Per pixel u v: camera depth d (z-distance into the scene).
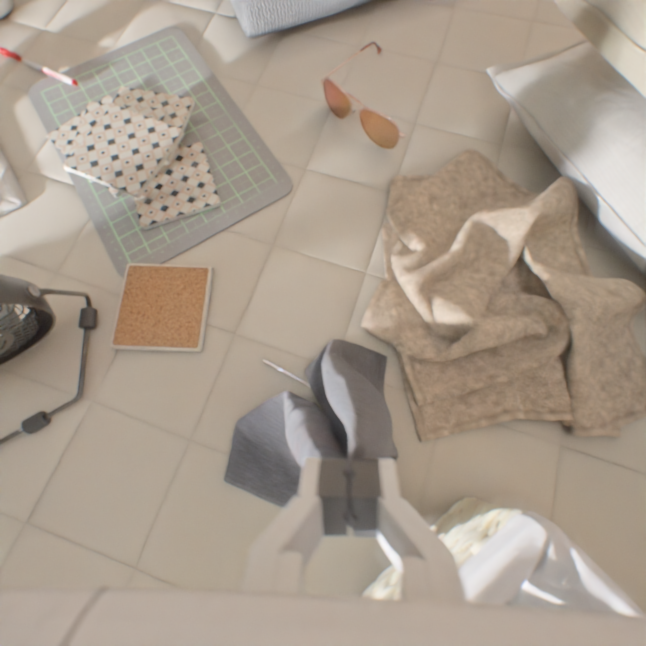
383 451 0.184
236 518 0.343
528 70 0.412
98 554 0.337
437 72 0.515
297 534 0.099
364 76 0.516
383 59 0.525
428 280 0.368
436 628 0.070
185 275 0.412
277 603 0.075
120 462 0.361
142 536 0.341
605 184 0.373
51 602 0.078
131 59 0.532
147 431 0.370
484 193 0.442
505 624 0.070
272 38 0.544
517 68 0.422
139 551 0.337
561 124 0.391
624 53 0.281
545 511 0.339
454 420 0.362
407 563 0.088
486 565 0.207
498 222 0.381
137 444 0.366
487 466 0.352
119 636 0.071
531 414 0.359
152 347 0.389
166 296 0.404
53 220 0.452
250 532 0.339
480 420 0.358
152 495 0.351
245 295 0.414
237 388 0.381
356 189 0.456
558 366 0.361
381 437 0.181
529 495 0.344
